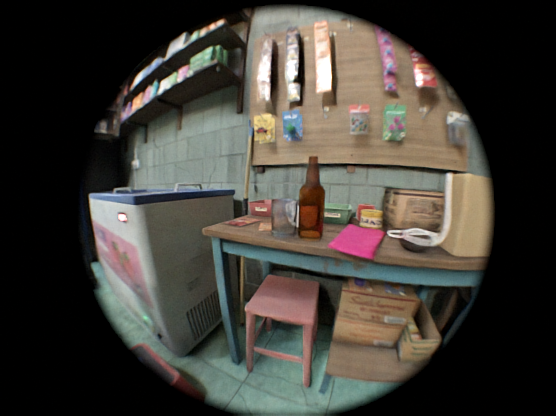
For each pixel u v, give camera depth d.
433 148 0.585
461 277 0.294
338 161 0.752
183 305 0.637
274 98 0.809
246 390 0.525
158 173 1.328
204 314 0.758
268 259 0.485
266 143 0.868
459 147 0.533
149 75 0.907
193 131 1.093
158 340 0.645
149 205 0.494
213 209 0.801
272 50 0.723
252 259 1.069
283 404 0.467
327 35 0.578
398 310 0.500
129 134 1.511
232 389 0.520
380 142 0.670
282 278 0.778
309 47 0.688
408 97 0.582
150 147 1.336
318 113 0.745
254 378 0.592
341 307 0.587
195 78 0.762
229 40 0.746
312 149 0.786
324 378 0.488
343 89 0.681
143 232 0.481
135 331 0.701
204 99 1.016
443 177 0.611
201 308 0.741
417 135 0.603
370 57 0.598
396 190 0.532
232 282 0.988
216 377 0.569
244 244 0.509
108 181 1.470
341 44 0.629
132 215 0.466
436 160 0.589
